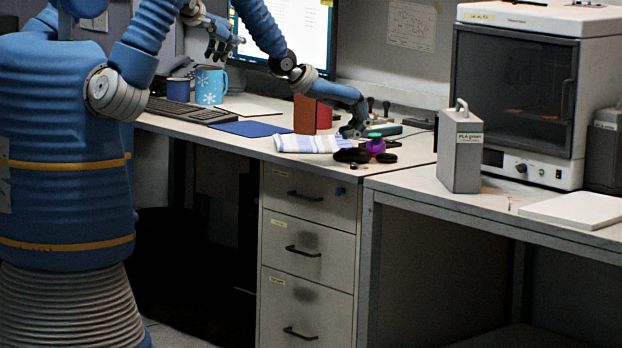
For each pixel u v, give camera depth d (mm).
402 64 4729
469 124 3667
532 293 4455
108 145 3781
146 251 5113
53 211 3749
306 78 3886
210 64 5400
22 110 3709
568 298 4357
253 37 3842
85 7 3802
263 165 4200
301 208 4103
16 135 3726
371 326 3936
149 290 5153
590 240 3351
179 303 5162
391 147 4258
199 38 5468
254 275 4437
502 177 3918
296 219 4125
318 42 4770
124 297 3987
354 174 3894
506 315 4542
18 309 3879
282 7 4875
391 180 3837
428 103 4633
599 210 3513
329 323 4079
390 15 4739
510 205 3583
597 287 4274
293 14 4840
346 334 4034
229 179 5327
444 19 4574
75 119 3713
